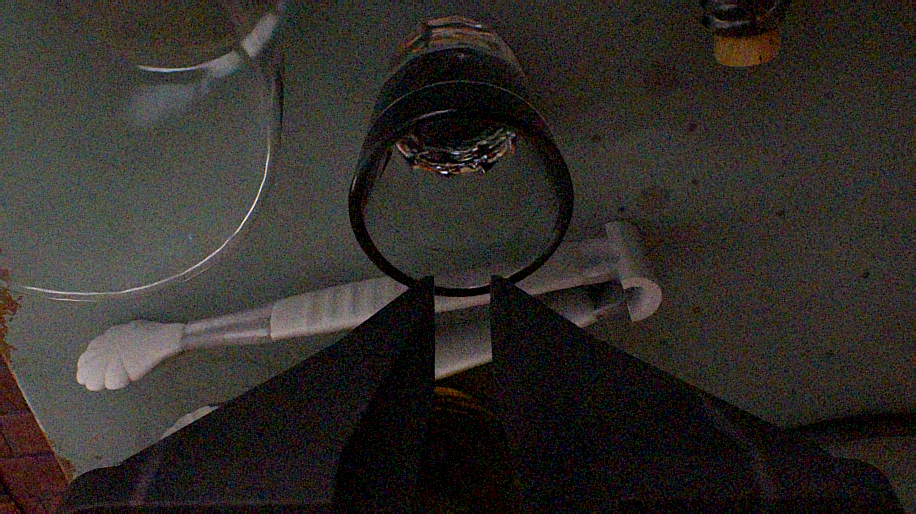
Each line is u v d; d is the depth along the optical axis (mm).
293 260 280
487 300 260
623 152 259
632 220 274
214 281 285
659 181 265
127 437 328
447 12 233
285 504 87
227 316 279
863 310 297
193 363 306
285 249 278
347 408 104
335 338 300
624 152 259
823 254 283
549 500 122
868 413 328
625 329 300
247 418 102
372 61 241
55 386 311
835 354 309
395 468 125
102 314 292
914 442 338
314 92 246
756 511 88
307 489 88
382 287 272
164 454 93
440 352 283
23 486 1657
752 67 244
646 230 276
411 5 231
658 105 250
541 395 121
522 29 236
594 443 97
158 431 326
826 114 253
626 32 237
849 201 271
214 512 88
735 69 244
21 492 1667
